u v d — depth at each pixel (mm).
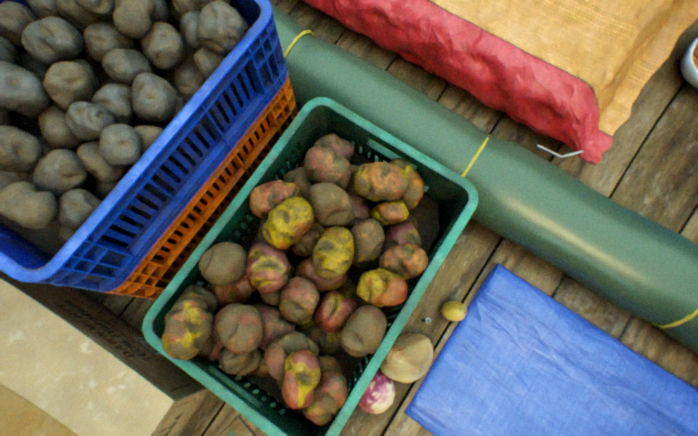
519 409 932
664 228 899
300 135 806
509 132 1097
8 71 581
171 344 633
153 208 738
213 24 606
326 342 764
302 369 623
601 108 961
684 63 1082
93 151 605
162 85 628
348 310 709
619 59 933
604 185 1054
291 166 857
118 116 625
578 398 934
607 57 928
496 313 970
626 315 977
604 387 926
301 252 754
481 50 956
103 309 979
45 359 776
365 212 764
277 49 740
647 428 914
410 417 935
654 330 969
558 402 933
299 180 769
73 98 599
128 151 581
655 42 1024
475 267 1013
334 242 694
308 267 733
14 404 759
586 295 990
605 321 975
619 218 886
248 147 847
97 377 765
